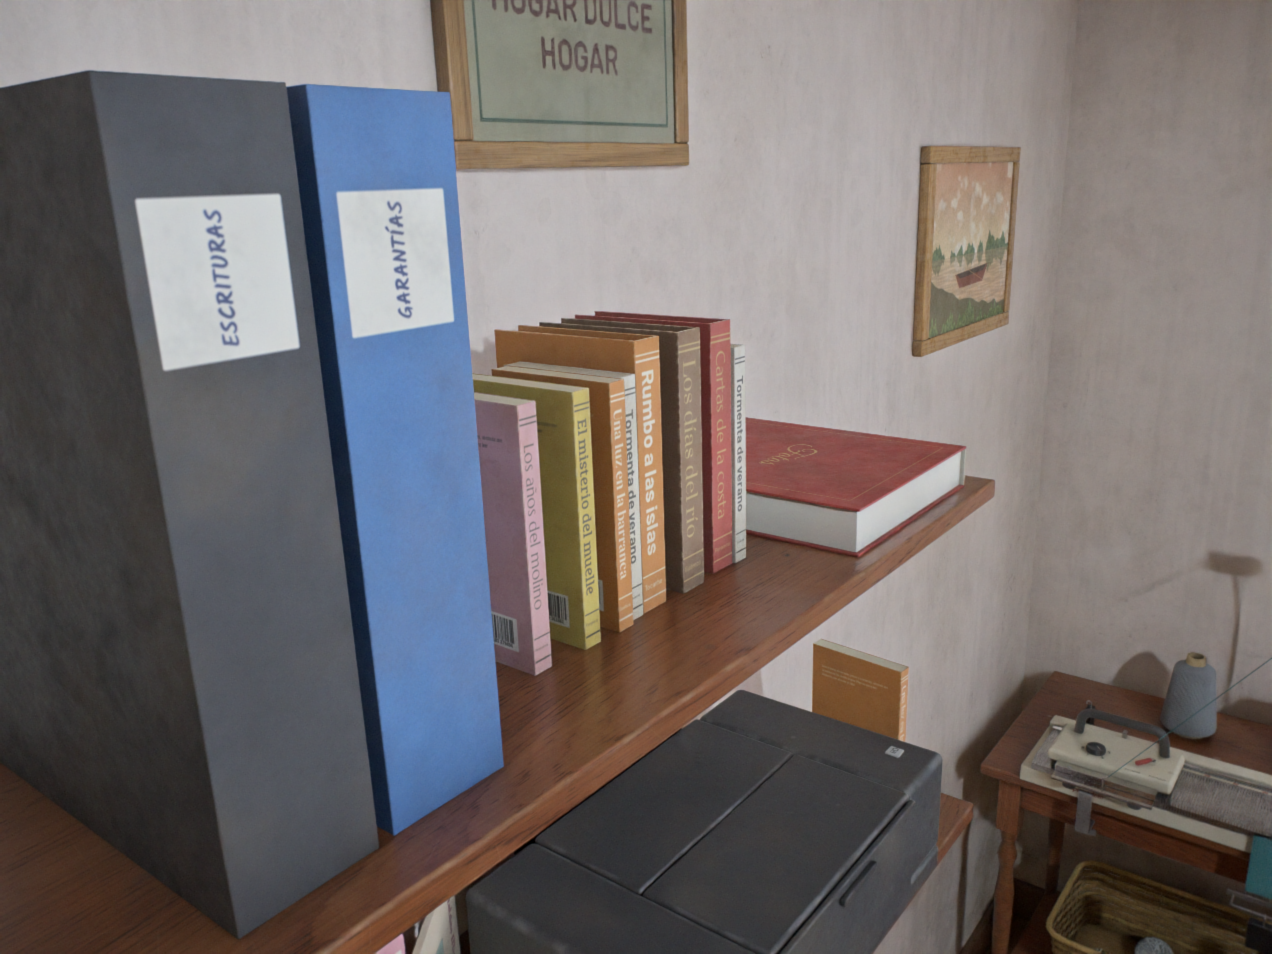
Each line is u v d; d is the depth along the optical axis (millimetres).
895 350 1563
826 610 754
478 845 486
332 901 449
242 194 381
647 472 713
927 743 1947
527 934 776
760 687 1373
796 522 863
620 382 666
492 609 659
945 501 962
